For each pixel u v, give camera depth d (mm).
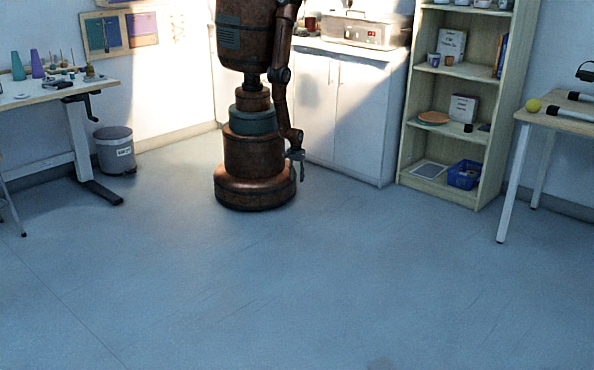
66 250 2538
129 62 3421
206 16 3775
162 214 2877
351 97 3087
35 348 1924
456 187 3024
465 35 2924
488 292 2278
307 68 3257
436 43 3050
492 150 2804
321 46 3093
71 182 3238
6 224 2755
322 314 2126
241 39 2509
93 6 3115
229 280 2328
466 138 2844
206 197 3072
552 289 2301
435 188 3103
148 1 3225
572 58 2643
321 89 3234
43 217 2831
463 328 2065
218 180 2915
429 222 2833
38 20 2893
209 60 3923
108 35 3220
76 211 2898
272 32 2523
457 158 3275
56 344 1948
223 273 2376
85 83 2628
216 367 1860
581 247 2619
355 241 2641
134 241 2620
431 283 2330
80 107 3260
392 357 1916
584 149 2754
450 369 1866
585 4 2512
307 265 2440
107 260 2464
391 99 2944
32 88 2537
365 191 3172
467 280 2356
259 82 2774
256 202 2856
